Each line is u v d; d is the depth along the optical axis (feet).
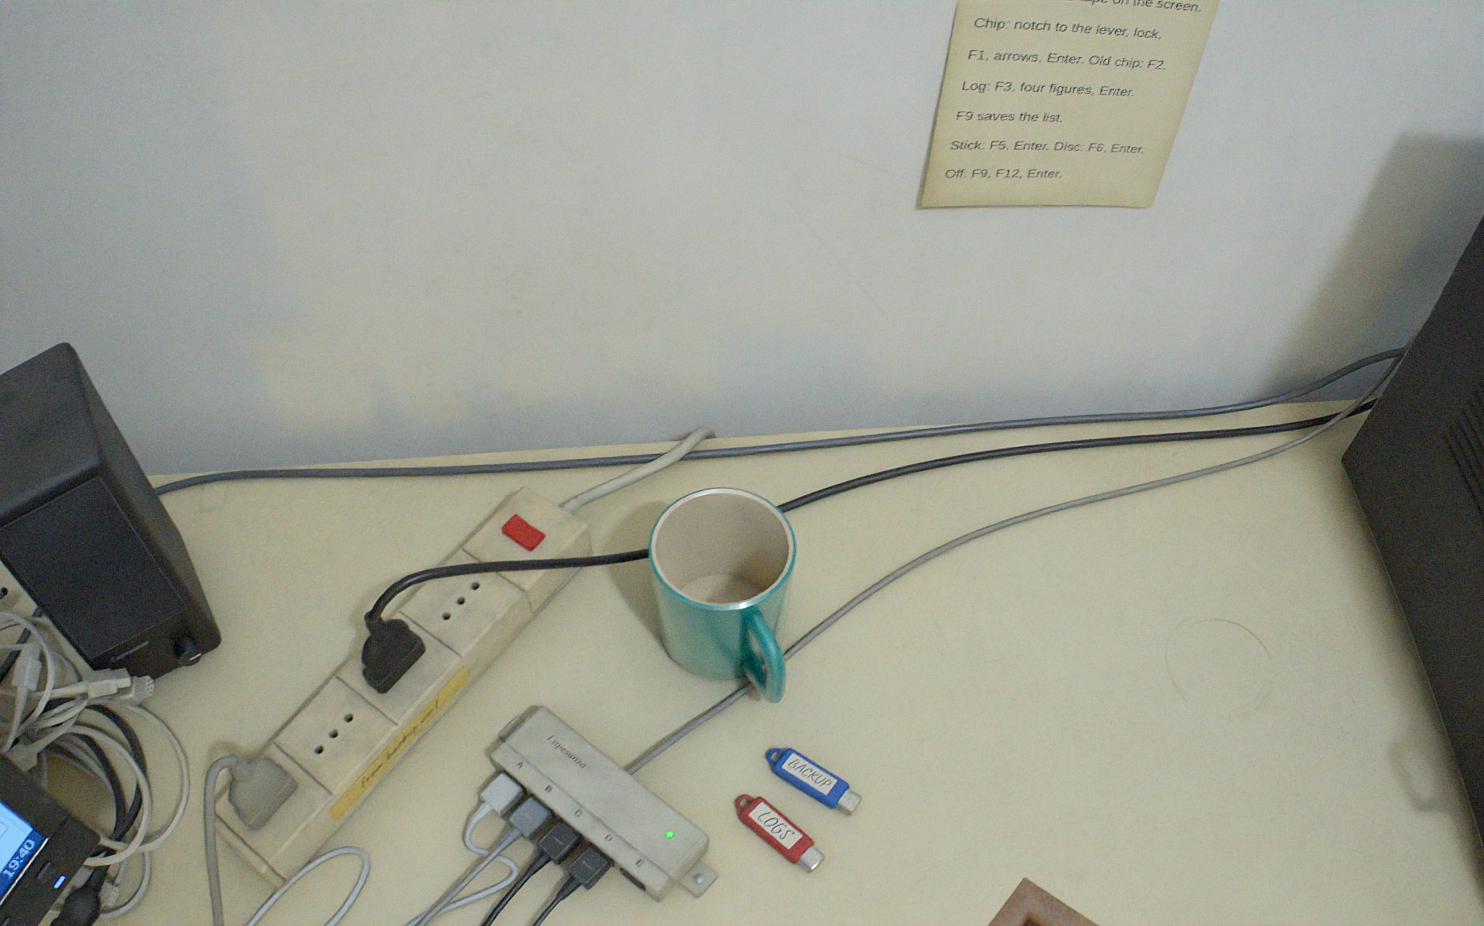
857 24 1.937
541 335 2.470
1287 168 2.288
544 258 2.295
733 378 2.653
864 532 2.523
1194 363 2.790
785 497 2.570
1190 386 2.863
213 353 2.373
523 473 2.579
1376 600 2.455
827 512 2.551
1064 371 2.762
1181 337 2.705
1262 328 2.708
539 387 2.601
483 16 1.831
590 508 2.531
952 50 1.990
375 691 2.119
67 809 1.430
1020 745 2.235
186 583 2.097
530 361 2.530
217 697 2.202
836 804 2.126
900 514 2.555
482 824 2.089
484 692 2.256
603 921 1.991
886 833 2.118
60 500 1.723
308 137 1.971
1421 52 2.042
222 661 2.253
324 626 2.321
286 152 1.988
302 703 2.212
